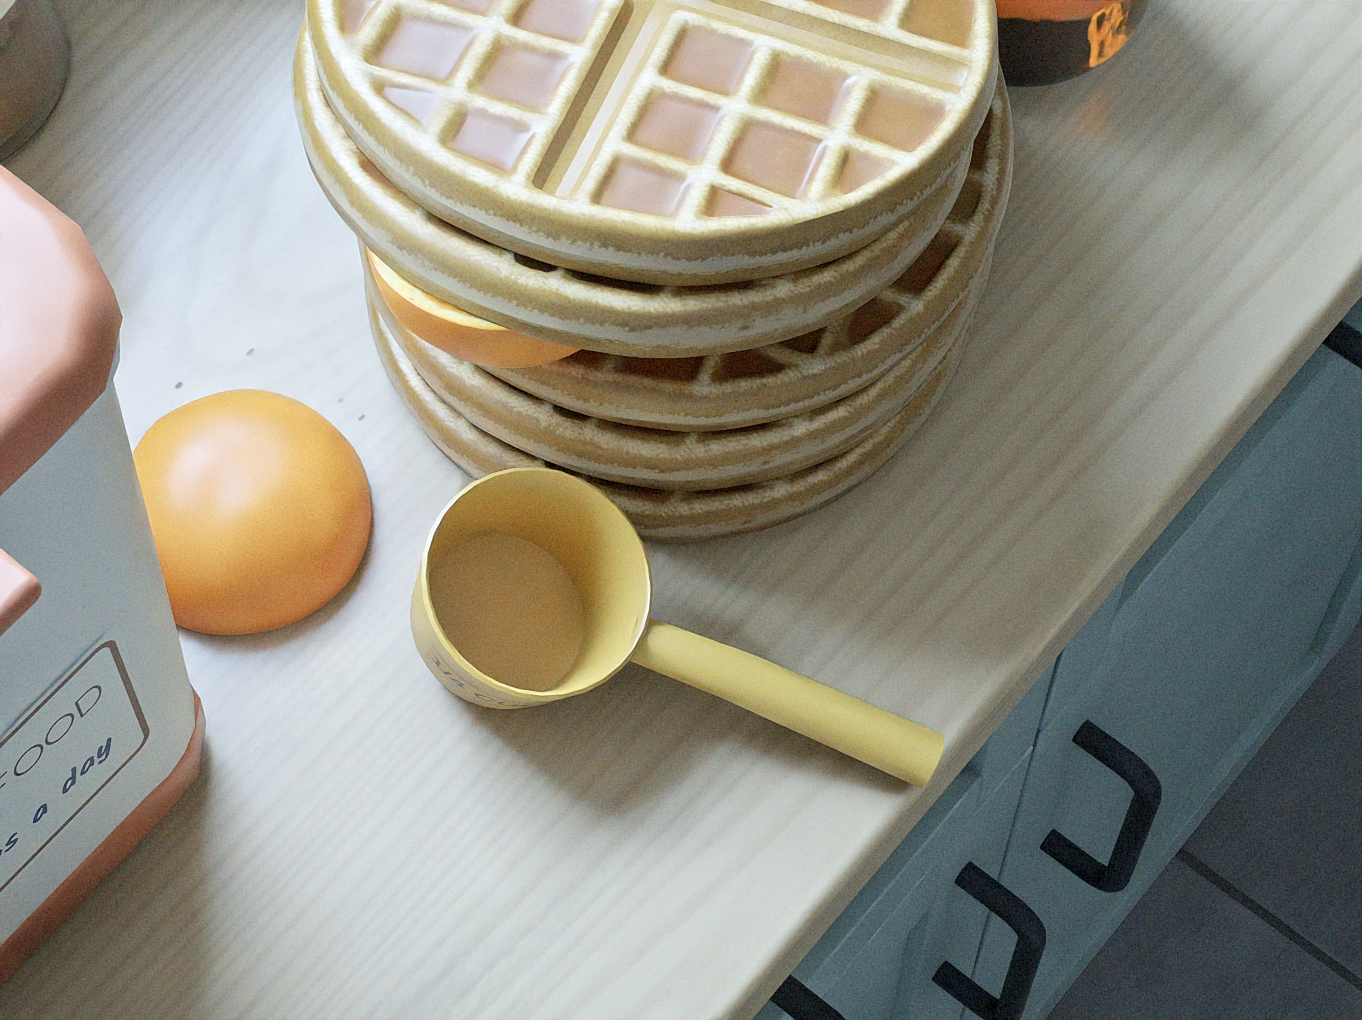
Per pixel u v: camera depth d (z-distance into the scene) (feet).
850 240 2.276
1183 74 2.856
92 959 2.445
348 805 2.507
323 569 2.562
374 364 2.710
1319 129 2.825
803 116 2.316
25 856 2.290
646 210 2.233
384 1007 2.424
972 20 2.406
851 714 2.465
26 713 2.124
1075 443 2.667
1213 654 4.185
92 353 1.853
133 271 2.759
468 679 2.421
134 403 2.692
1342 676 5.706
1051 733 3.247
